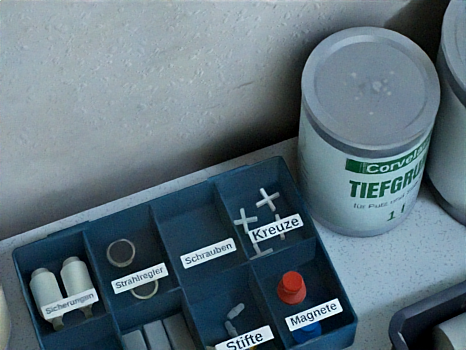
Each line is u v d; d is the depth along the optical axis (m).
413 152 0.920
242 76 0.982
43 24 0.844
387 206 0.965
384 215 0.975
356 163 0.915
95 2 0.848
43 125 0.931
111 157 0.998
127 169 1.020
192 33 0.916
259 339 0.908
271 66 0.987
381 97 0.921
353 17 0.979
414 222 1.007
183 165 1.048
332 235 1.001
